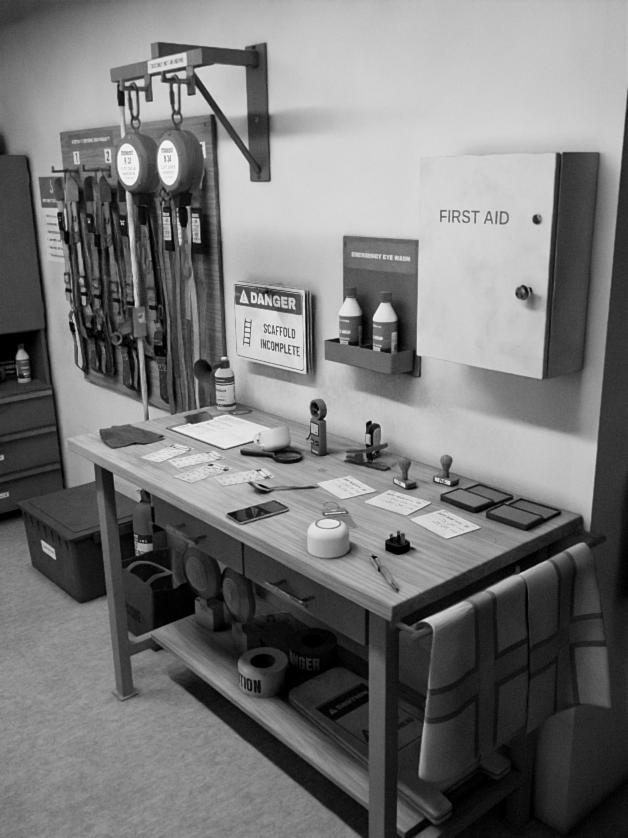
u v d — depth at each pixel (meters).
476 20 1.865
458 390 2.126
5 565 3.736
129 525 3.419
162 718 2.657
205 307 2.873
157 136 2.940
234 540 2.007
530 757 2.127
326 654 2.515
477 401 2.085
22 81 3.743
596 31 1.658
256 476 2.194
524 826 2.181
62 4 3.315
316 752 2.188
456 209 1.825
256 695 2.420
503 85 1.845
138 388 3.437
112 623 2.702
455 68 1.934
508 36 1.811
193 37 2.691
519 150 1.847
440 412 2.189
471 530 1.835
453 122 1.970
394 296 2.222
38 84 3.625
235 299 2.703
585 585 1.796
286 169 2.469
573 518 1.892
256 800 2.300
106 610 3.328
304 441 2.477
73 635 3.151
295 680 2.501
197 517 2.022
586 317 1.803
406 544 1.733
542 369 1.738
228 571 2.593
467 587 1.889
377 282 2.260
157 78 2.899
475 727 1.631
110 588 2.656
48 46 3.481
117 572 2.641
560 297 1.722
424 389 2.217
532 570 1.695
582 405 1.855
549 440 1.942
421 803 1.966
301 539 1.813
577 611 1.805
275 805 2.280
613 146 1.679
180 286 2.904
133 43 2.973
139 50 2.952
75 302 3.650
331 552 1.714
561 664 1.811
